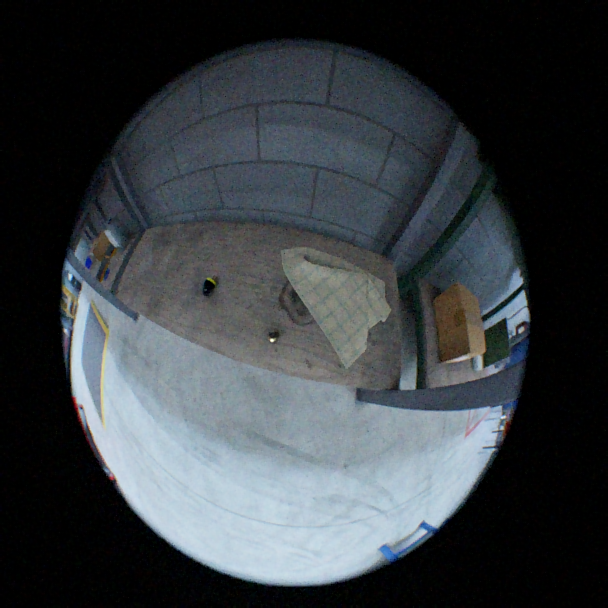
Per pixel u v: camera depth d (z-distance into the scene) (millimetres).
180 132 194
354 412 520
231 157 351
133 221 440
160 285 406
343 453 458
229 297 408
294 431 488
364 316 402
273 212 566
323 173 385
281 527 286
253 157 357
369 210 453
